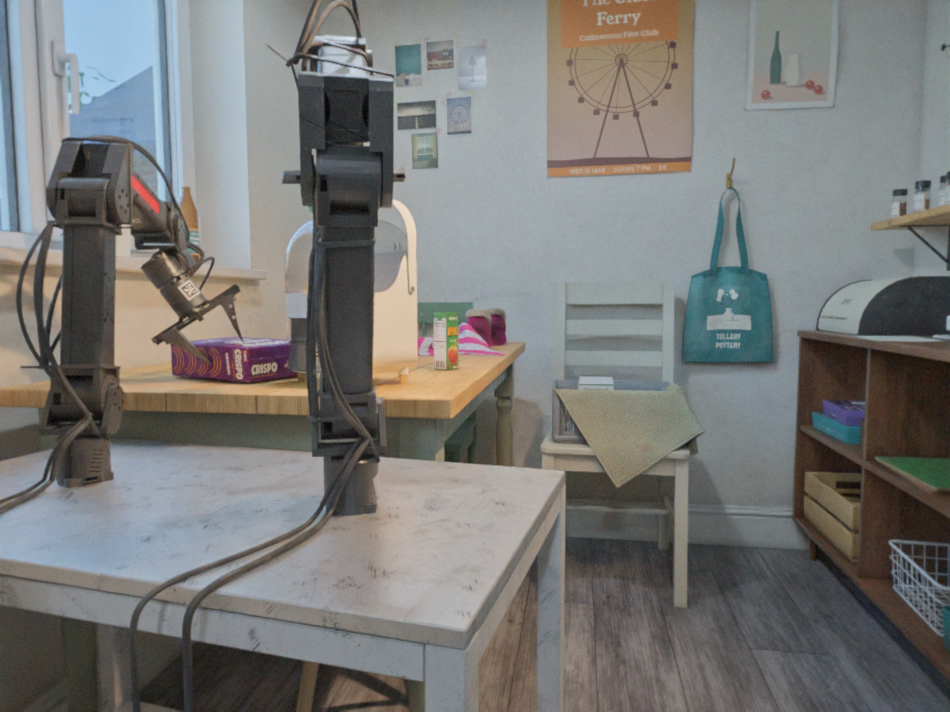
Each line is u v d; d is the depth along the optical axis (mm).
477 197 2410
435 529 659
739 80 2231
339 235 625
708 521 2351
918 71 2140
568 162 2340
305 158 589
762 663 1589
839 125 2191
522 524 673
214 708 1420
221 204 1993
